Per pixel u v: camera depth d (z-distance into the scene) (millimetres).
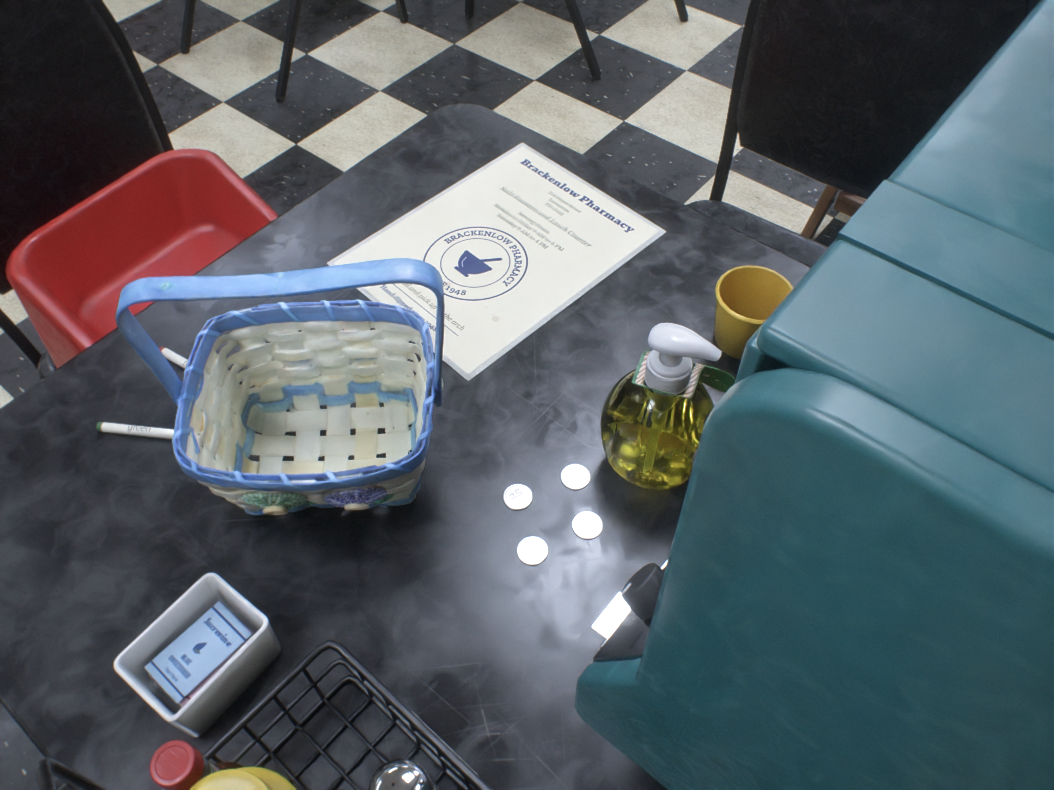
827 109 1195
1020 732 210
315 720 590
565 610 637
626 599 420
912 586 201
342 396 731
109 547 673
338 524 683
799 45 1173
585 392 762
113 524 686
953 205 230
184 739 582
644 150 2165
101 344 804
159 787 563
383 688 529
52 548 673
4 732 1304
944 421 187
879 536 198
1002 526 171
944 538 184
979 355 198
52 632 630
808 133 1229
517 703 595
